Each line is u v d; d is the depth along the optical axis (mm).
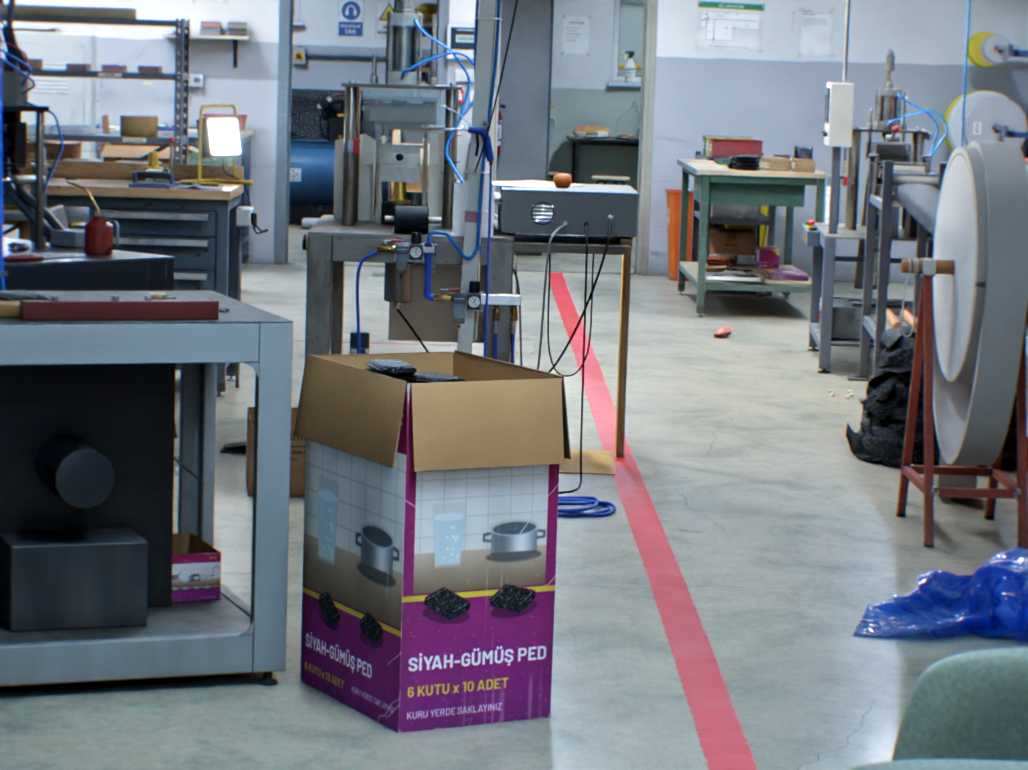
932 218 9400
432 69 8928
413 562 5404
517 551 5519
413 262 8524
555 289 15833
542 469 5525
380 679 5503
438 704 5473
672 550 7550
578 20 21532
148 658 5704
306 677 5830
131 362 5610
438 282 9437
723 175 14327
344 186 8849
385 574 5466
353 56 21008
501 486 5482
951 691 3522
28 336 5525
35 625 5761
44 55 14507
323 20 21011
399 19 8856
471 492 5450
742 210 15864
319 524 5744
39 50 14503
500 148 18229
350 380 5567
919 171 11564
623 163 21679
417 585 5415
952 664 3528
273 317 5787
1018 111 16103
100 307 5612
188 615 5969
